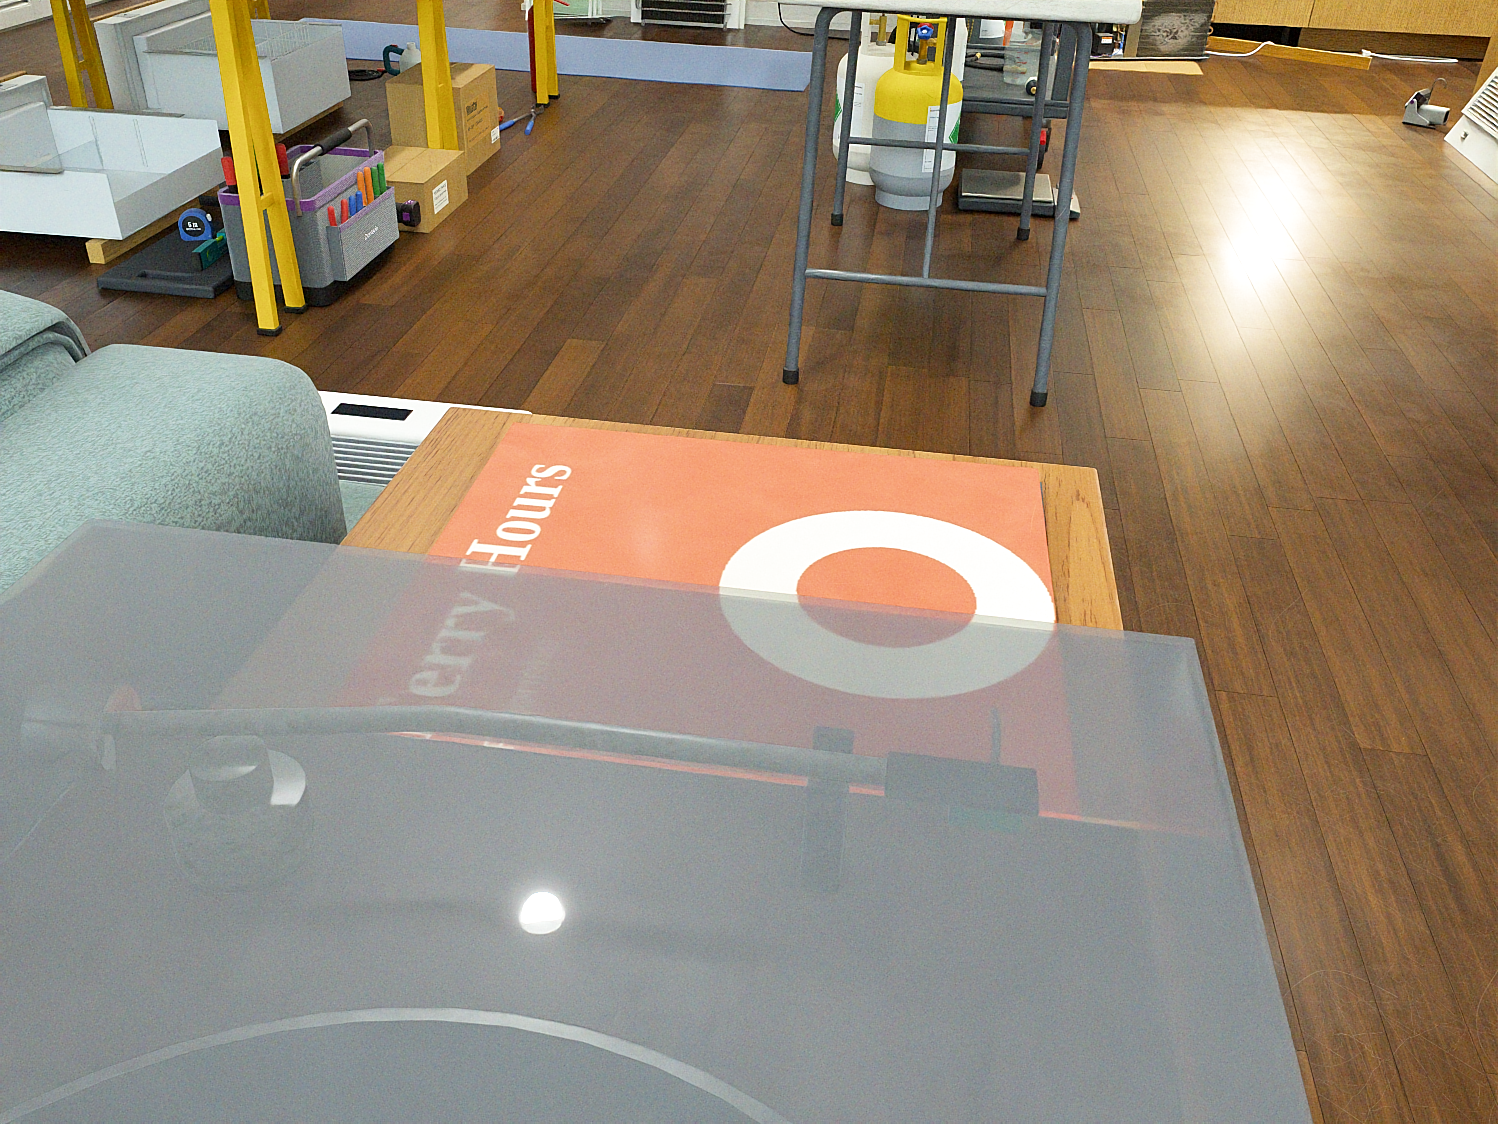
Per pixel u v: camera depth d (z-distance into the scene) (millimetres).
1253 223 3503
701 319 2809
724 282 3004
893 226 3390
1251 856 1489
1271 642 1850
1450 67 5350
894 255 3199
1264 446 2374
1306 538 2099
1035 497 727
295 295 2743
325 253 2761
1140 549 2054
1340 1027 1293
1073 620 646
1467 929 1407
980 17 2175
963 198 3492
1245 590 1963
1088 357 2698
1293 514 2164
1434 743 1671
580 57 5014
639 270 3054
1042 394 2472
